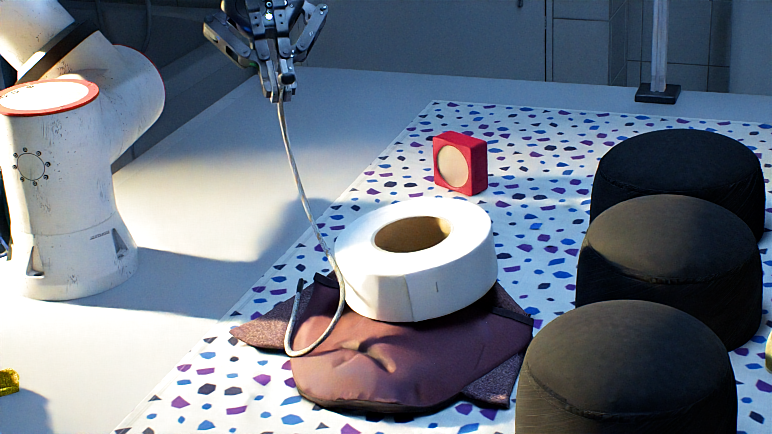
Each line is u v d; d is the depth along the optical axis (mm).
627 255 1204
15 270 1394
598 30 2640
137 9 3233
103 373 1235
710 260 1184
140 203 1620
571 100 1898
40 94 1368
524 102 1901
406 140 1777
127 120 1443
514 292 1344
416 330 1191
